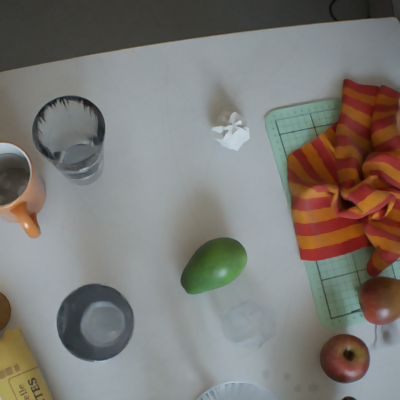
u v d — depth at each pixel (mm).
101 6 1534
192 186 707
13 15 1533
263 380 673
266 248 696
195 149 714
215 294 688
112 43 1516
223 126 686
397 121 685
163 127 719
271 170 710
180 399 671
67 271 694
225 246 640
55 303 688
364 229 670
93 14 1530
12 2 1539
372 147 705
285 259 694
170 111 722
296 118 716
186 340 681
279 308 685
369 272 679
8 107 724
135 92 726
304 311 685
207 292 689
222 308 686
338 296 684
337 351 624
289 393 671
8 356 623
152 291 689
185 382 674
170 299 688
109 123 720
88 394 673
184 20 1525
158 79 728
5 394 615
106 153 714
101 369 677
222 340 681
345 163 674
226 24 1523
